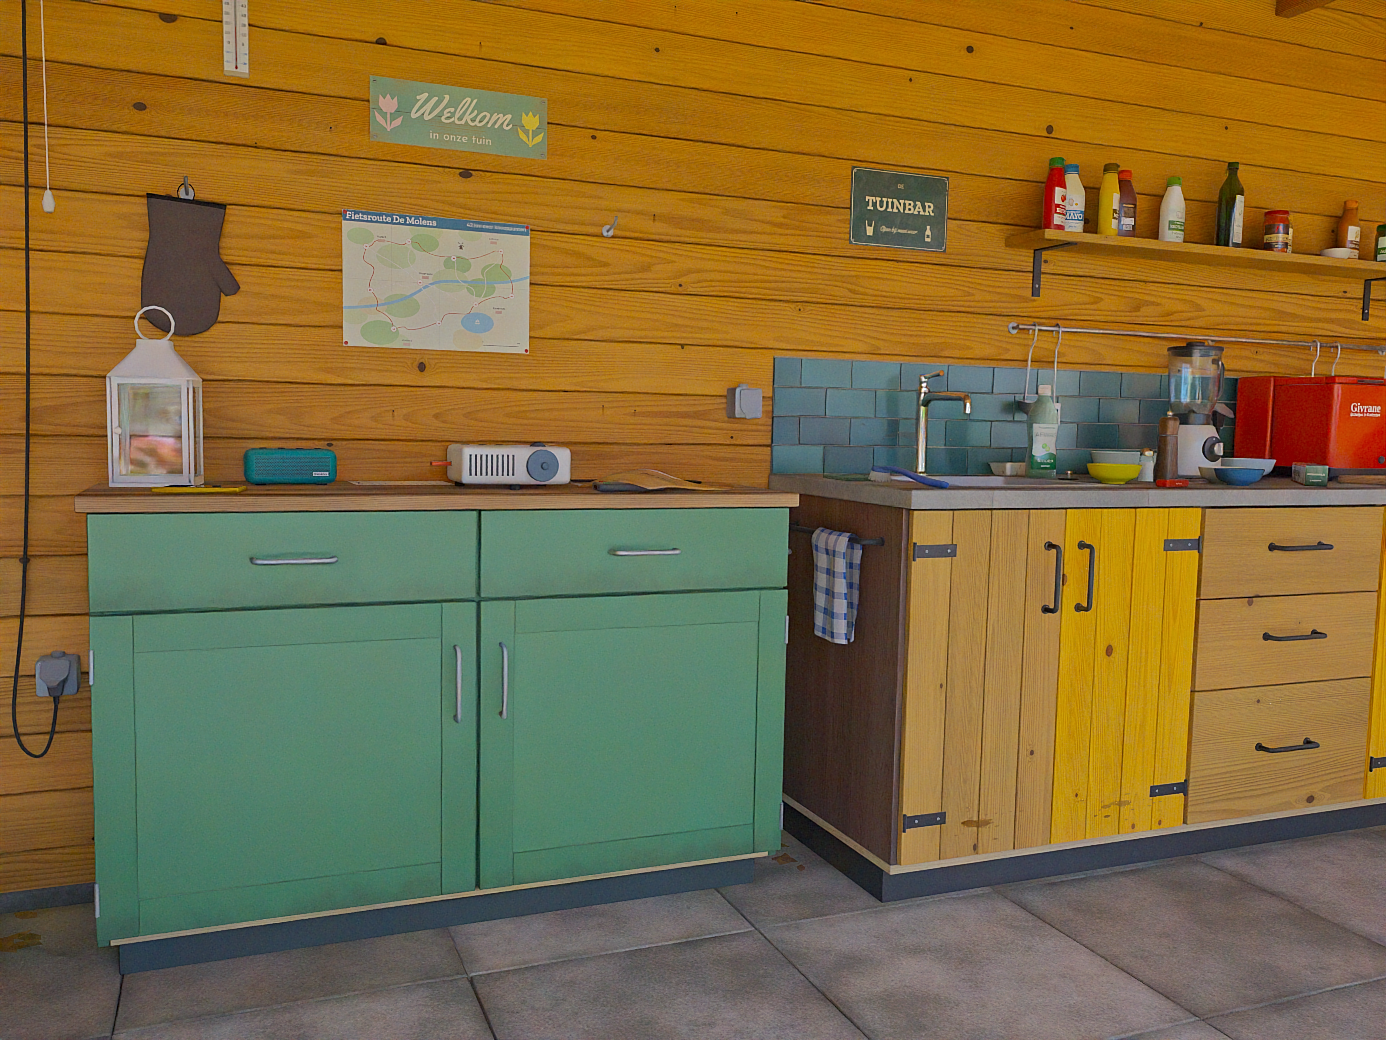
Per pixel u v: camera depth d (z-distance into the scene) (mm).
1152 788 2691
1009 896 2590
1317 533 2819
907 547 2404
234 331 2469
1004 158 3158
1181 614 2679
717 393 2902
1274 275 3566
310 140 2491
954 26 3063
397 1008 2044
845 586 2504
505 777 2308
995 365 3210
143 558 2027
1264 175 3513
